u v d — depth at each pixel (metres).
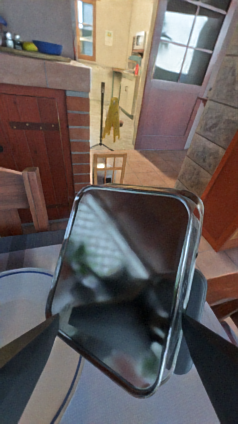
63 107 0.869
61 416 0.158
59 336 0.105
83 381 0.188
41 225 0.346
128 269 0.096
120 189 0.109
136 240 0.097
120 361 0.087
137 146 2.739
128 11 4.445
